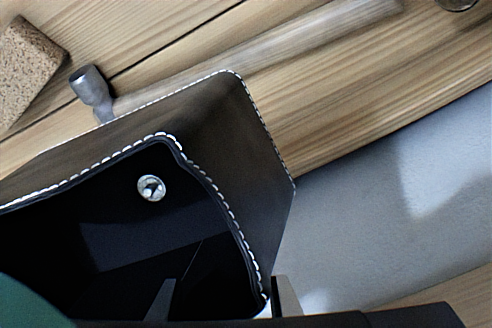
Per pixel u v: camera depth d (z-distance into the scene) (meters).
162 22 0.548
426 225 0.370
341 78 0.532
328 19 0.487
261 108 0.563
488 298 0.270
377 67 0.520
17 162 0.665
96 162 0.185
